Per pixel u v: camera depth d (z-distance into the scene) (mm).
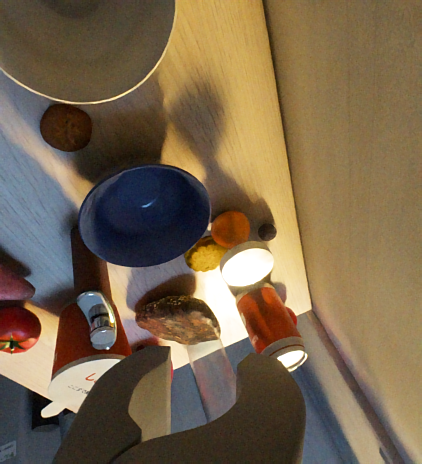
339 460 1383
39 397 1544
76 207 379
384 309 342
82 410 129
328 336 657
